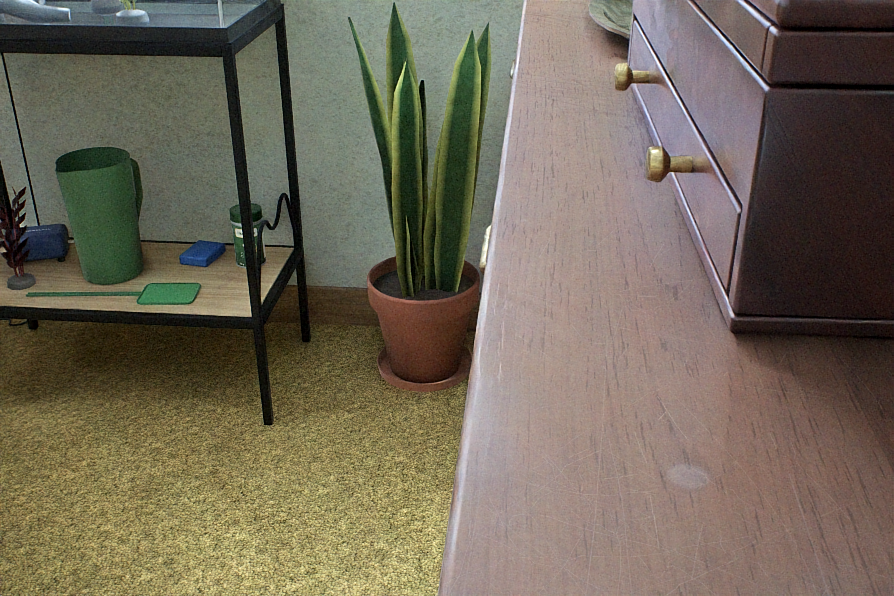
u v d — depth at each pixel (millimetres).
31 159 1999
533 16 904
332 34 1816
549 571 251
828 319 357
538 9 934
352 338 2045
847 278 348
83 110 1937
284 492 1588
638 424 310
